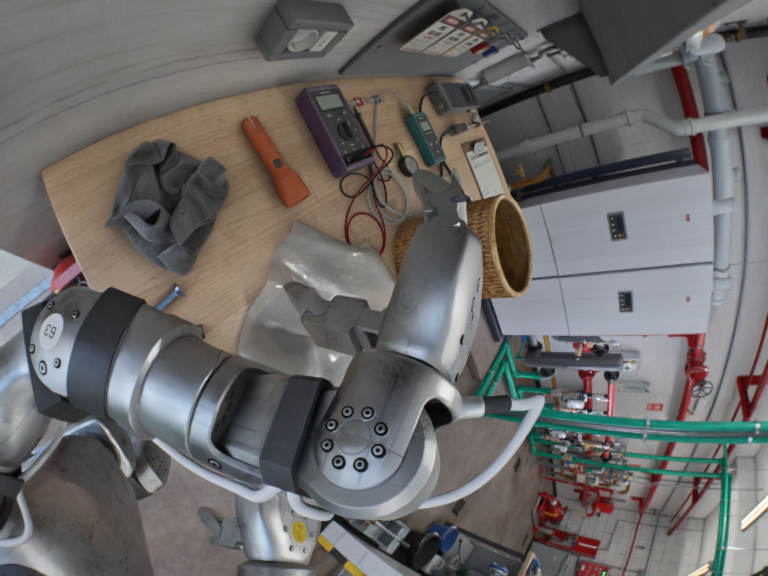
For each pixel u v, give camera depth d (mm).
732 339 1563
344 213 545
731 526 1209
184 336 127
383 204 618
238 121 404
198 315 359
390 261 620
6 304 517
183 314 344
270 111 443
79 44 114
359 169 578
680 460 2038
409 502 85
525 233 578
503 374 2940
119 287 285
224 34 239
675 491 2711
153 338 108
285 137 464
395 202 644
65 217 232
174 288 326
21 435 75
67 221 234
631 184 1258
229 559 967
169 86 269
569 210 1578
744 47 569
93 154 252
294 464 92
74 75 138
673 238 1192
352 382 113
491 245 451
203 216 326
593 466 2958
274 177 429
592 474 3048
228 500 1048
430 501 126
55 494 112
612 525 3621
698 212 1016
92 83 167
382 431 94
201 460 101
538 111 1976
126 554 141
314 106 456
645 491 3182
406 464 90
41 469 120
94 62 145
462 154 882
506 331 2458
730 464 1844
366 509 81
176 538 832
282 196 436
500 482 2924
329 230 520
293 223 471
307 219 490
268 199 441
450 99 773
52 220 308
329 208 522
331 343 170
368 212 587
